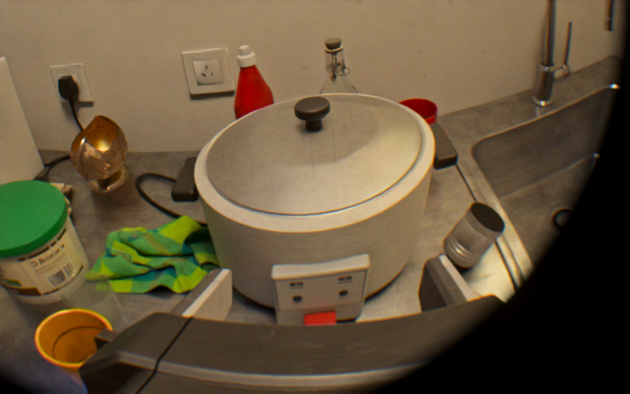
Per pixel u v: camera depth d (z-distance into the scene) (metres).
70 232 0.428
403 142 0.332
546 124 0.480
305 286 0.269
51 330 0.255
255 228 0.292
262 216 0.296
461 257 0.279
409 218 0.286
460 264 0.277
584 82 0.488
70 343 0.267
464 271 0.281
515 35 0.584
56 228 0.393
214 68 0.716
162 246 0.458
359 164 0.313
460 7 0.605
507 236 0.291
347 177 0.303
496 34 0.595
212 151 0.419
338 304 0.268
